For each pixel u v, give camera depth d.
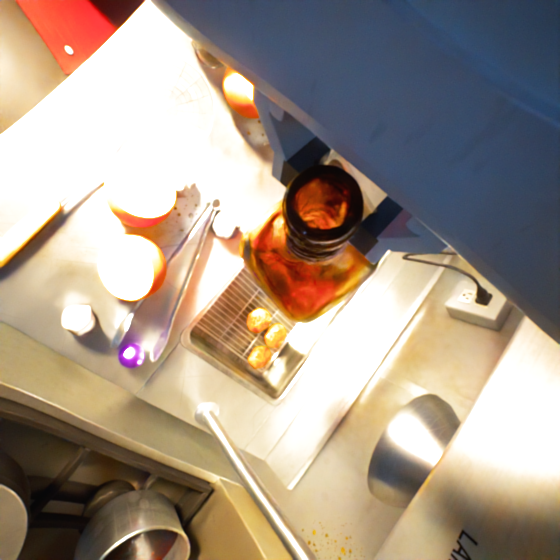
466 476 0.261
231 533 0.629
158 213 0.472
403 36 0.055
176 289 0.594
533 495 0.234
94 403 0.630
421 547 0.252
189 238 0.560
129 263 0.477
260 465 0.836
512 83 0.052
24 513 0.410
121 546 0.573
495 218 0.068
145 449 0.628
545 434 0.247
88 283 0.517
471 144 0.061
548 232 0.062
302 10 0.065
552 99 0.051
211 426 0.634
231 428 0.731
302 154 0.125
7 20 1.051
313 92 0.079
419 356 0.748
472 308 0.682
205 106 0.511
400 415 0.364
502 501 0.240
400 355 0.780
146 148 0.503
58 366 0.653
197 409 0.671
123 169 0.455
